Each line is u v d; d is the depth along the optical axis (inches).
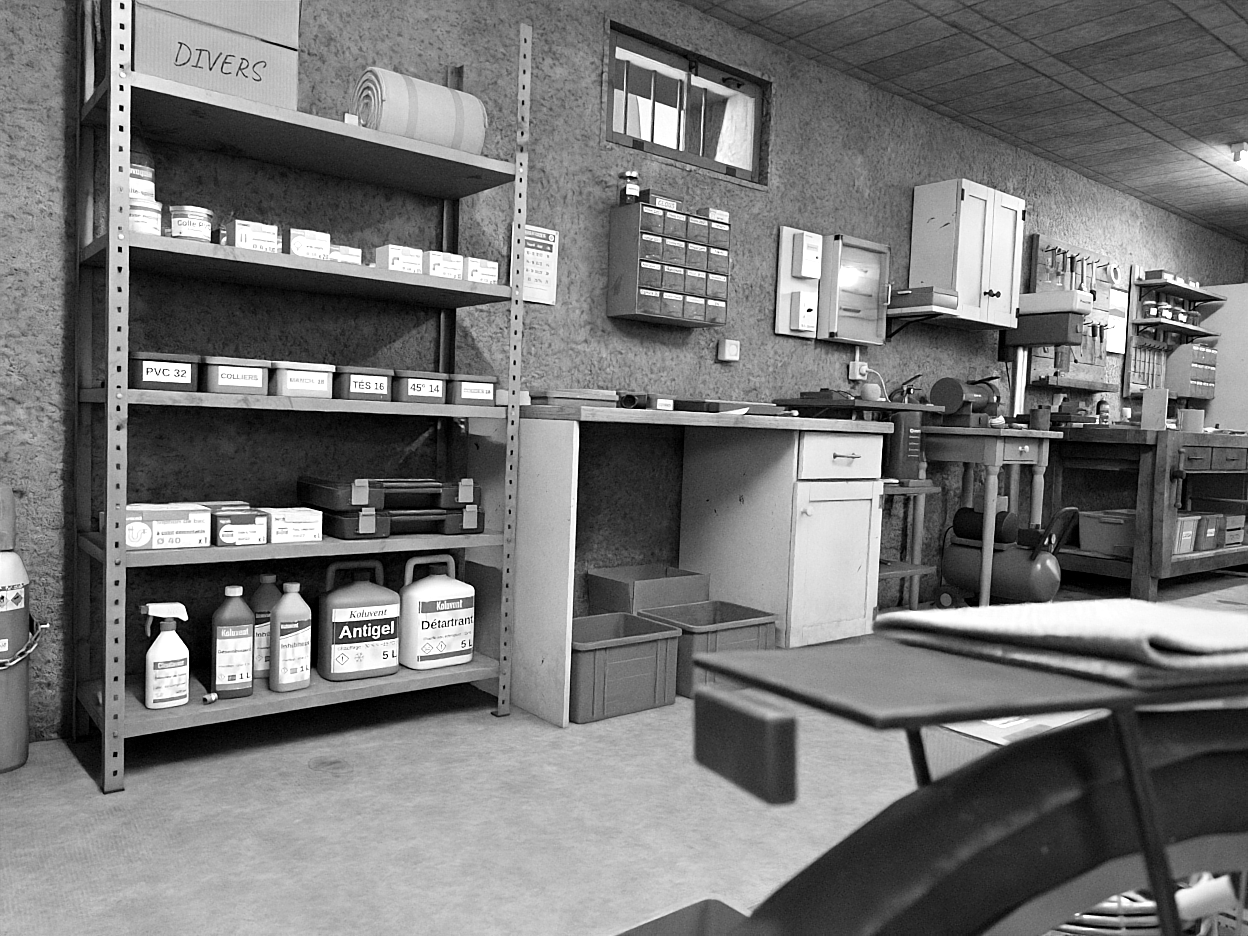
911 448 160.02
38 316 84.52
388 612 93.43
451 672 96.22
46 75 83.69
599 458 126.26
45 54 83.55
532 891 63.15
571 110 119.45
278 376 83.99
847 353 157.95
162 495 92.12
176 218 78.39
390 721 96.86
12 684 79.49
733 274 139.73
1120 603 18.78
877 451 127.54
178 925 57.31
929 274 163.64
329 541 87.79
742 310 141.36
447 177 98.49
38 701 86.47
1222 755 15.76
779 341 147.16
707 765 13.30
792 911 12.83
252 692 85.92
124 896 60.42
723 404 118.99
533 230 116.53
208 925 57.44
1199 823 14.86
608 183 123.71
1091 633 12.86
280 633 86.63
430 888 63.01
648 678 103.88
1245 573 237.23
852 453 124.08
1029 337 179.14
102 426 88.24
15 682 79.74
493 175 96.93
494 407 96.90
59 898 59.86
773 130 142.71
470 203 111.32
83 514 87.35
